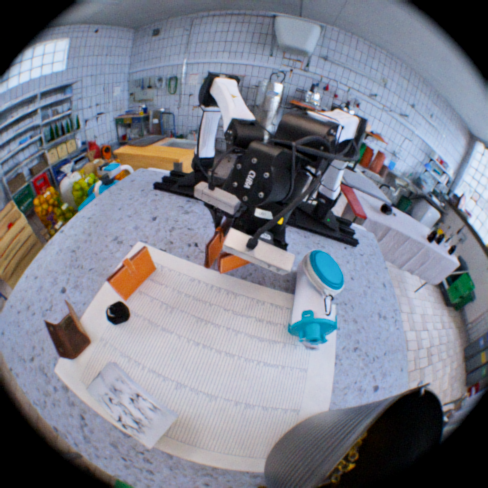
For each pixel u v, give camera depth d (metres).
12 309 0.147
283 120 0.192
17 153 0.782
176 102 2.836
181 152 1.799
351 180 1.503
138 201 0.619
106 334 0.268
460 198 1.702
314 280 0.348
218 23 1.471
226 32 1.631
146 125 3.291
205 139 0.525
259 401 0.239
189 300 0.385
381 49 1.055
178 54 2.022
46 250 0.347
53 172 1.533
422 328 1.133
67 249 0.384
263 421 0.204
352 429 0.081
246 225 0.260
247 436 0.175
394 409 0.114
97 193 0.801
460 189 1.772
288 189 0.193
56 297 0.269
